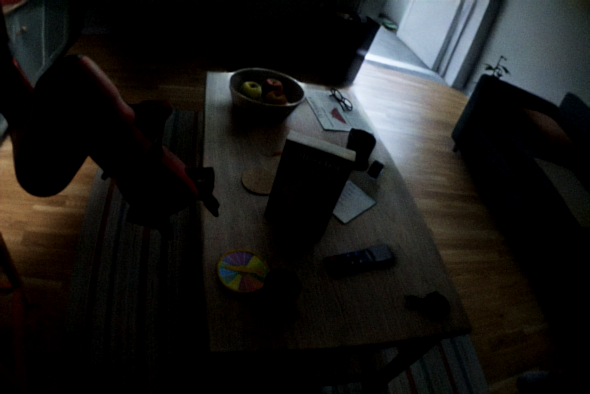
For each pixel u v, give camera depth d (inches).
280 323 29.29
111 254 49.66
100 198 56.07
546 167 70.14
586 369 48.45
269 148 45.09
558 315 58.42
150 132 19.28
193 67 94.84
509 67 113.84
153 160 20.11
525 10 101.88
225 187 38.56
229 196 37.81
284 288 30.86
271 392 42.18
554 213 62.88
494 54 120.75
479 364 51.39
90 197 55.64
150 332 43.45
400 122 101.14
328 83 106.71
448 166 91.56
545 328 60.06
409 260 37.82
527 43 103.74
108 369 38.06
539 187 66.45
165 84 85.52
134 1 96.82
